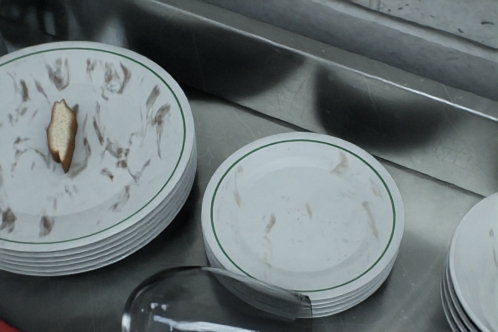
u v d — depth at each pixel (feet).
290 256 2.117
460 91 2.180
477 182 2.336
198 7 2.377
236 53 2.398
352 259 2.103
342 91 2.310
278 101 2.476
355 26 2.270
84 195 2.202
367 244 2.127
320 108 2.410
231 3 2.429
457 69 2.216
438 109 2.188
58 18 2.679
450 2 2.060
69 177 2.238
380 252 2.095
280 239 2.148
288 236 2.154
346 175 2.266
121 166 2.259
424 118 2.239
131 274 2.221
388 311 2.155
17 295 2.182
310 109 2.434
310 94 2.383
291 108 2.472
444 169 2.359
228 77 2.500
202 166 2.444
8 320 2.138
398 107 2.253
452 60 2.200
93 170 2.252
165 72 2.412
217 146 2.490
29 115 2.371
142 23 2.496
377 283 2.111
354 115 2.363
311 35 2.375
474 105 2.151
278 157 2.293
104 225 2.106
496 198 1.994
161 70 2.419
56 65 2.462
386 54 2.295
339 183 2.258
